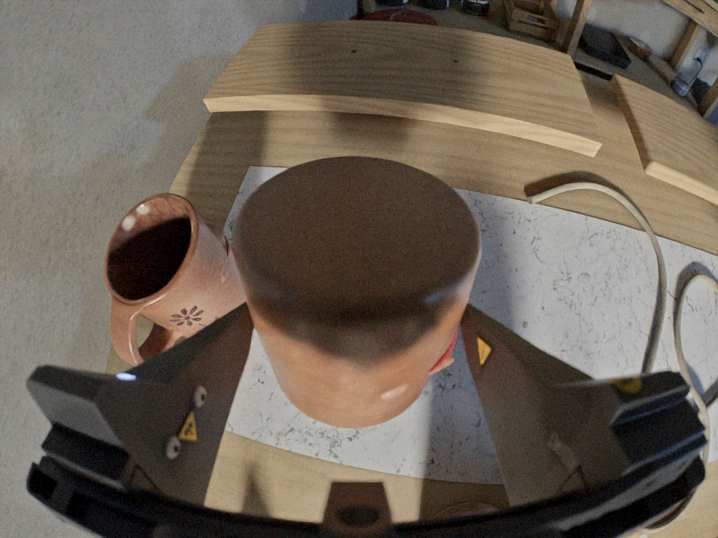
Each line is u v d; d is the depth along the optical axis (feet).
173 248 0.836
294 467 0.707
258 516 0.174
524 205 0.923
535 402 0.250
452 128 1.051
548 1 3.872
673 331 0.739
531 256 0.863
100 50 0.830
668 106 0.814
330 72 0.873
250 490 0.685
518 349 0.296
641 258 0.835
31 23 0.449
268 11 1.961
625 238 0.864
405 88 0.825
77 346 1.044
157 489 0.193
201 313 0.688
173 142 1.499
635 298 0.792
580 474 0.178
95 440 0.166
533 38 4.009
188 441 0.248
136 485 0.166
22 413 0.696
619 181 0.949
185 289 0.607
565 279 0.832
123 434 0.167
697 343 0.710
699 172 0.695
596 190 0.938
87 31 0.718
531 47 0.911
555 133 0.765
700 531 0.446
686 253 0.827
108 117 1.019
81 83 0.810
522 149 1.008
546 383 0.240
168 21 1.127
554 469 0.213
